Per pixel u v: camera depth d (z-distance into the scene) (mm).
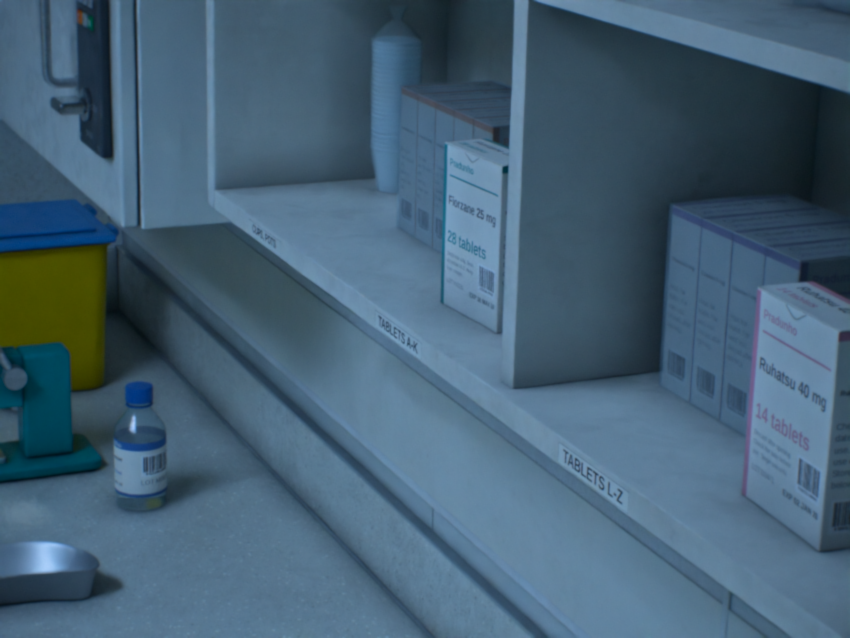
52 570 2065
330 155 1781
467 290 1376
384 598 2044
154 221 1835
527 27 1166
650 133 1221
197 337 2636
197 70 1810
